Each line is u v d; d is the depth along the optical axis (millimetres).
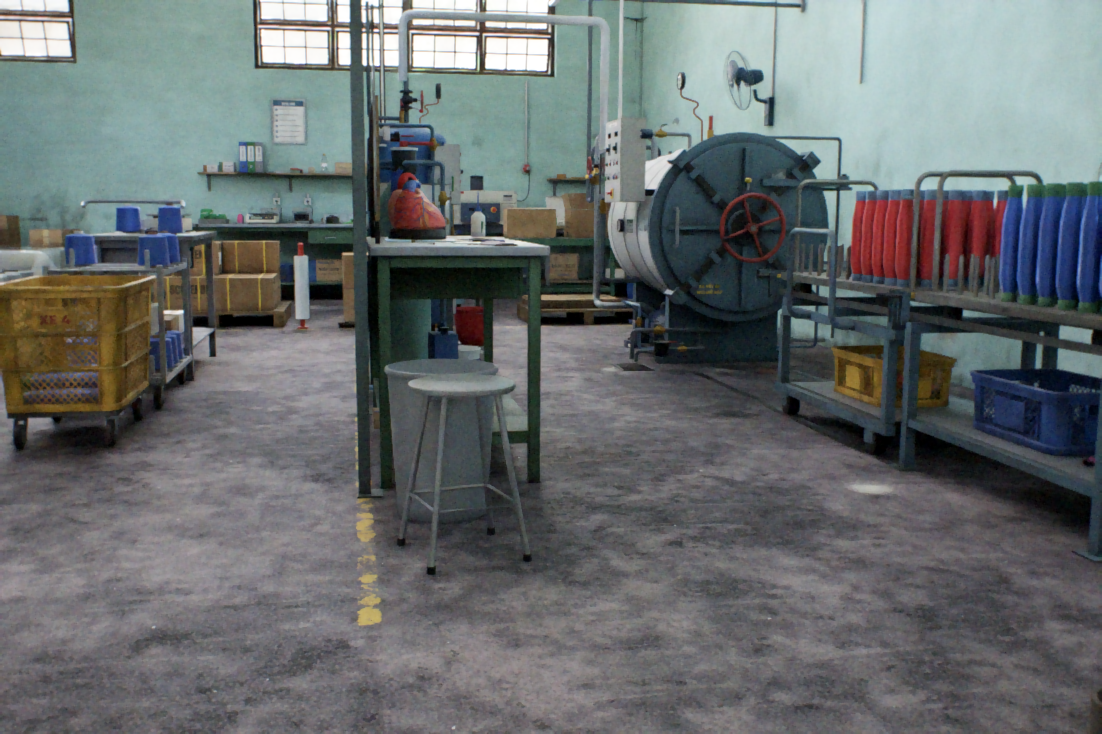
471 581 2797
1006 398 3614
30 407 4264
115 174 11698
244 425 4815
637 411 5213
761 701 2119
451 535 3195
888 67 6812
